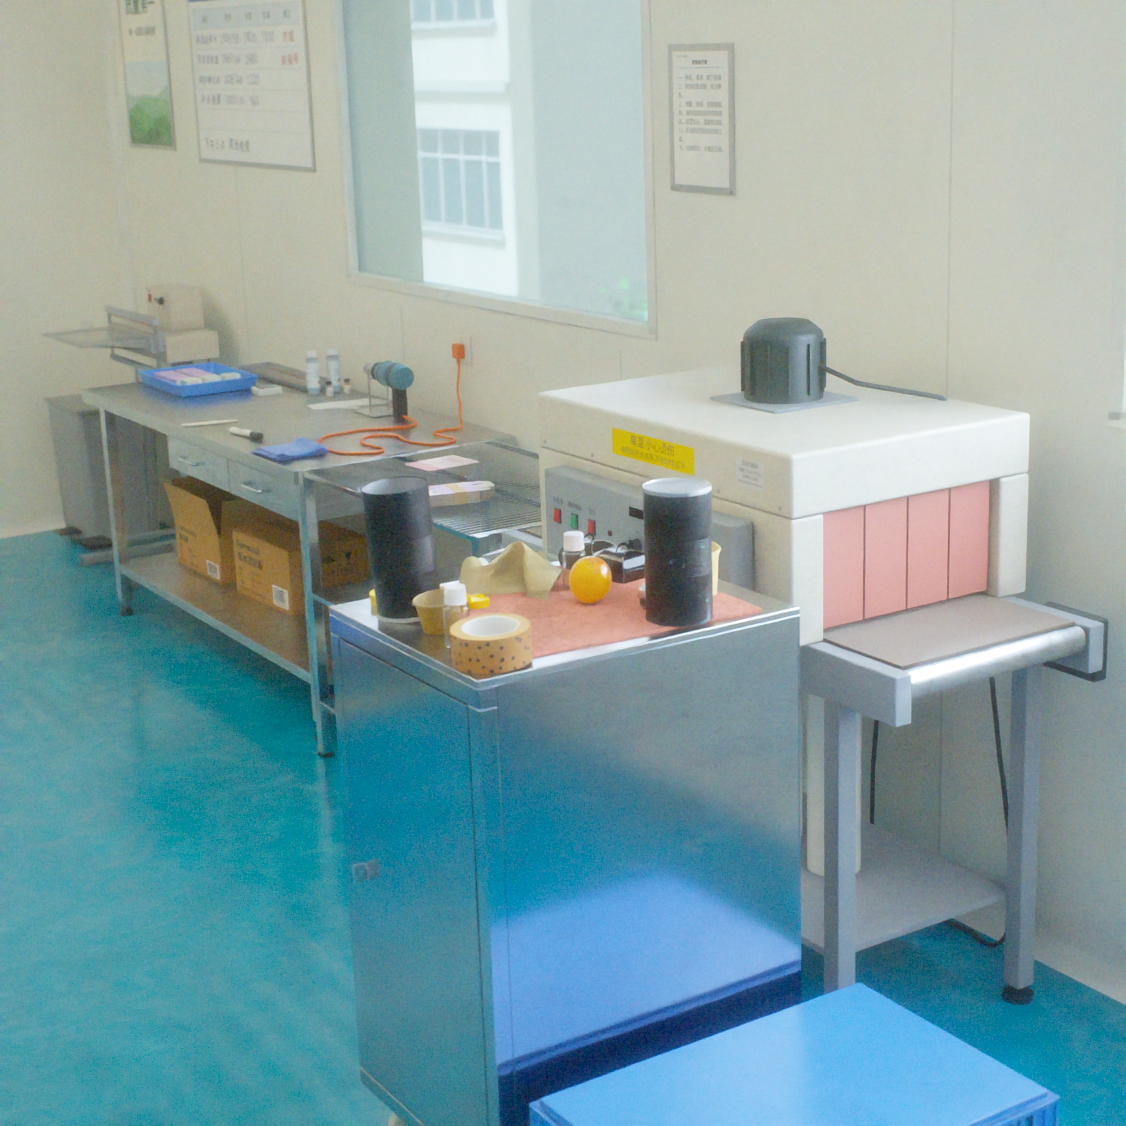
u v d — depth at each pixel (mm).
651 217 4589
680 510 2793
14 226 7324
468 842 2744
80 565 7055
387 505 2860
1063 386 3589
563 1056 2854
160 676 5774
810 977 3809
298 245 6271
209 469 5534
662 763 2846
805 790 4464
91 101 7387
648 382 3931
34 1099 3460
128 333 6738
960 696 3967
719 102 4299
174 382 6151
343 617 2975
